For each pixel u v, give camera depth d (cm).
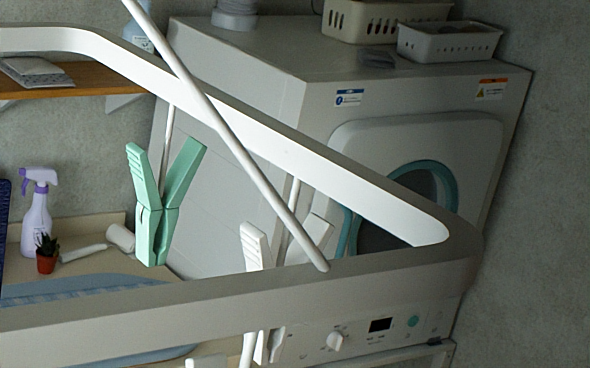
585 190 207.9
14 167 231.0
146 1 214.8
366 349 230.0
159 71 43.3
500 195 227.1
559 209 213.8
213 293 24.2
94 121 235.4
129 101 225.4
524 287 223.5
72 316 22.5
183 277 232.3
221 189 215.5
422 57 209.4
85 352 22.8
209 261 222.0
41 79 204.5
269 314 25.0
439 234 29.9
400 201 31.3
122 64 46.1
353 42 219.2
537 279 220.3
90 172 241.1
